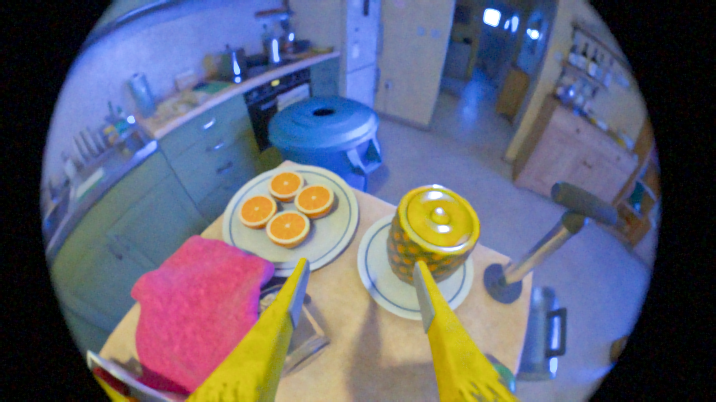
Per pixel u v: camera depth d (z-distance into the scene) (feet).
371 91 7.430
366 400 0.705
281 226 1.152
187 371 0.660
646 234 2.837
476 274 1.106
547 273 3.917
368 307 1.005
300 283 0.297
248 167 4.405
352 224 1.262
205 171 3.476
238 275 0.893
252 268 0.893
